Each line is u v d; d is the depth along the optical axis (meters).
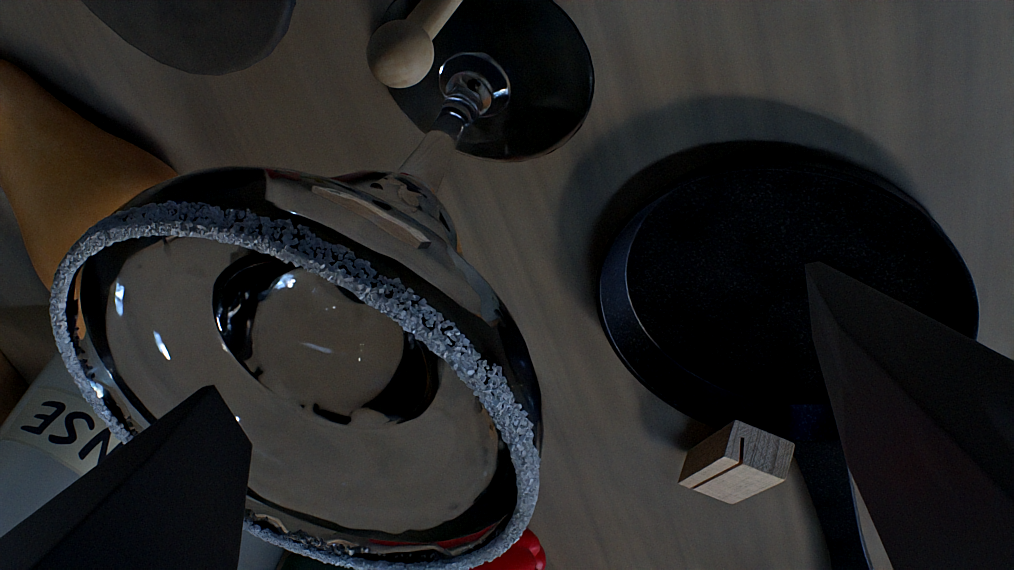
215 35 0.300
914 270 0.304
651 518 0.445
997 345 0.316
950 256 0.290
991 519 0.055
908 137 0.274
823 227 0.304
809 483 0.374
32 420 0.391
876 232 0.299
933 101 0.263
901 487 0.073
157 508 0.090
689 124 0.294
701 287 0.336
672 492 0.427
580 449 0.423
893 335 0.075
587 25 0.281
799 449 0.361
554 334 0.377
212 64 0.309
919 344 0.072
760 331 0.343
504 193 0.335
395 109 0.323
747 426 0.352
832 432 0.352
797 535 0.423
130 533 0.085
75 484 0.087
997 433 0.058
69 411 0.396
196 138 0.360
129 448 0.093
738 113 0.286
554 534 0.479
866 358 0.074
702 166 0.301
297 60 0.320
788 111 0.281
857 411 0.081
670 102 0.291
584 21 0.280
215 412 0.104
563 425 0.415
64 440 0.387
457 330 0.171
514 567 0.433
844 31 0.258
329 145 0.343
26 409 0.398
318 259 0.163
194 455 0.098
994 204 0.280
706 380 0.368
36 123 0.338
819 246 0.309
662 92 0.289
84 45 0.343
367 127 0.332
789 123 0.283
